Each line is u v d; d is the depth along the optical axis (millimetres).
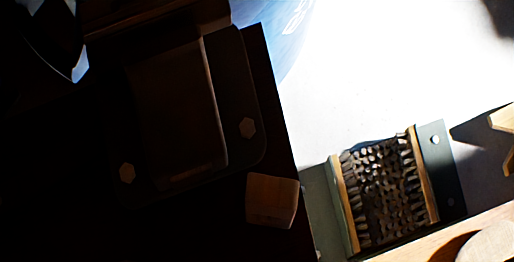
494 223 1221
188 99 751
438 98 1757
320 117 1749
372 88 1758
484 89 1761
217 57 820
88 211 812
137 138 808
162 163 747
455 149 1743
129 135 808
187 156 748
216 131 751
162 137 748
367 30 1776
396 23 1779
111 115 811
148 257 807
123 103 812
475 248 1213
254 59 834
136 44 706
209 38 822
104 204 813
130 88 735
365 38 1773
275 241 810
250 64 834
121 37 707
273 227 812
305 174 1727
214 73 817
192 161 749
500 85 1763
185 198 815
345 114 1750
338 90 1757
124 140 808
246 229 811
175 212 813
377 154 1695
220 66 818
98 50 705
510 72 1767
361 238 1621
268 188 687
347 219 1616
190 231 811
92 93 828
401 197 1680
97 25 708
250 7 1084
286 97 1754
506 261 1654
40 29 1154
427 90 1759
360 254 1706
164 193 801
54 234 809
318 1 1783
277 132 825
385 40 1773
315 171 1728
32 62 1759
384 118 1750
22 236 808
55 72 1757
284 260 808
